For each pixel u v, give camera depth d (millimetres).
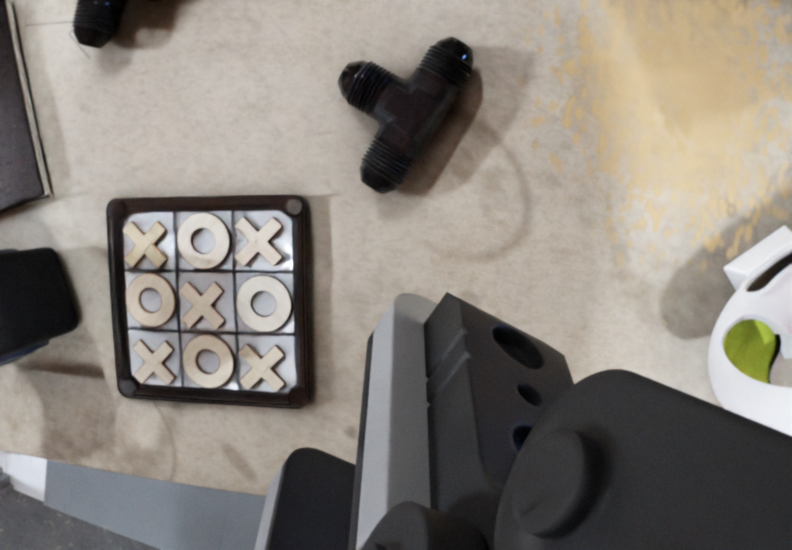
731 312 221
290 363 276
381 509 50
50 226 285
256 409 284
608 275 256
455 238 262
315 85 260
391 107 237
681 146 244
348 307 272
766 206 243
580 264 257
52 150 279
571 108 248
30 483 1139
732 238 247
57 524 1319
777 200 243
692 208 248
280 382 275
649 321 257
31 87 276
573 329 261
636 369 260
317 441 282
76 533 1315
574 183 253
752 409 184
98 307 287
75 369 293
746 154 242
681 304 254
